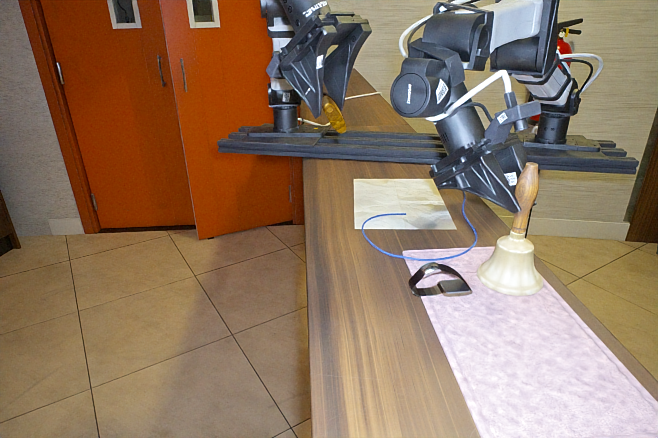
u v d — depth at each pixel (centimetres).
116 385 179.3
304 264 261.6
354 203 82.8
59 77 261.0
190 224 309.7
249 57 258.5
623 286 236.0
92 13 249.7
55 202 292.3
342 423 39.0
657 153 254.9
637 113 249.7
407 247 67.4
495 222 74.6
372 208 80.6
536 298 54.5
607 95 248.6
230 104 264.2
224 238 293.1
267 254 273.0
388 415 39.7
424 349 47.3
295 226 307.4
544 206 282.2
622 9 230.2
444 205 81.3
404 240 69.4
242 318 216.8
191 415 165.4
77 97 268.6
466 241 68.8
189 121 257.9
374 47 260.0
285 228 304.9
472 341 47.7
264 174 291.3
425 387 42.6
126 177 292.1
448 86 55.2
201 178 274.1
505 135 54.5
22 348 200.1
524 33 68.0
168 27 234.7
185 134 259.7
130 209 302.0
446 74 54.7
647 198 266.6
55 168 282.5
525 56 73.2
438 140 113.4
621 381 42.4
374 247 67.6
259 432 158.3
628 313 215.4
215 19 242.4
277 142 108.2
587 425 38.0
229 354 194.4
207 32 243.8
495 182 54.6
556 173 272.0
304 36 56.9
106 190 295.1
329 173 98.1
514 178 56.0
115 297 234.6
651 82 241.9
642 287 234.8
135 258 271.3
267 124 125.3
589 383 42.2
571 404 40.0
